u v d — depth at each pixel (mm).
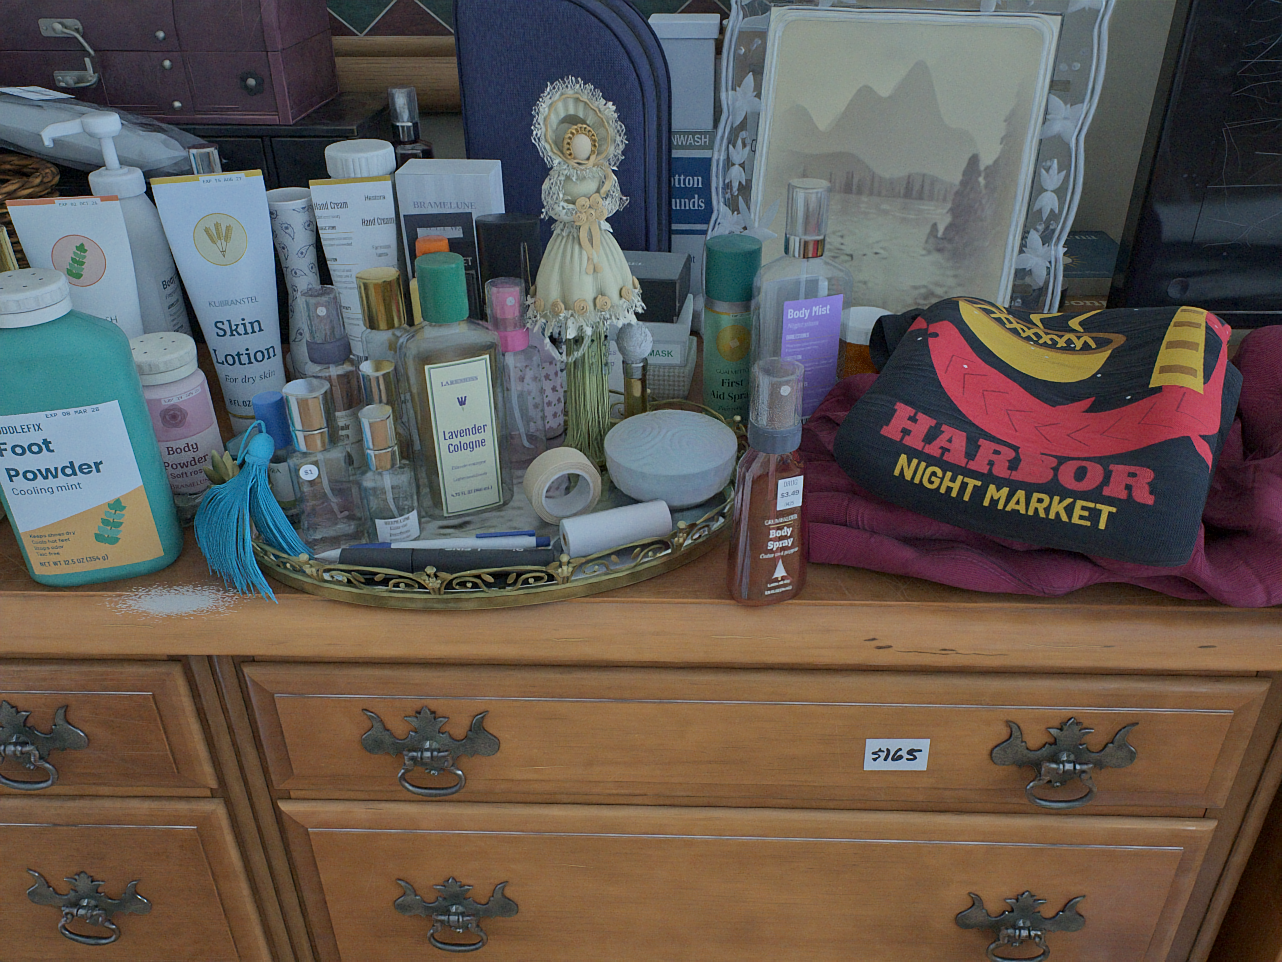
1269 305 810
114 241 666
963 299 676
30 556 587
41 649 595
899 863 692
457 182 746
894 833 682
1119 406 586
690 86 856
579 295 625
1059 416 591
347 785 678
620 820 686
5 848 715
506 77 781
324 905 739
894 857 690
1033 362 630
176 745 663
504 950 754
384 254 721
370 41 918
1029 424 582
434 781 672
